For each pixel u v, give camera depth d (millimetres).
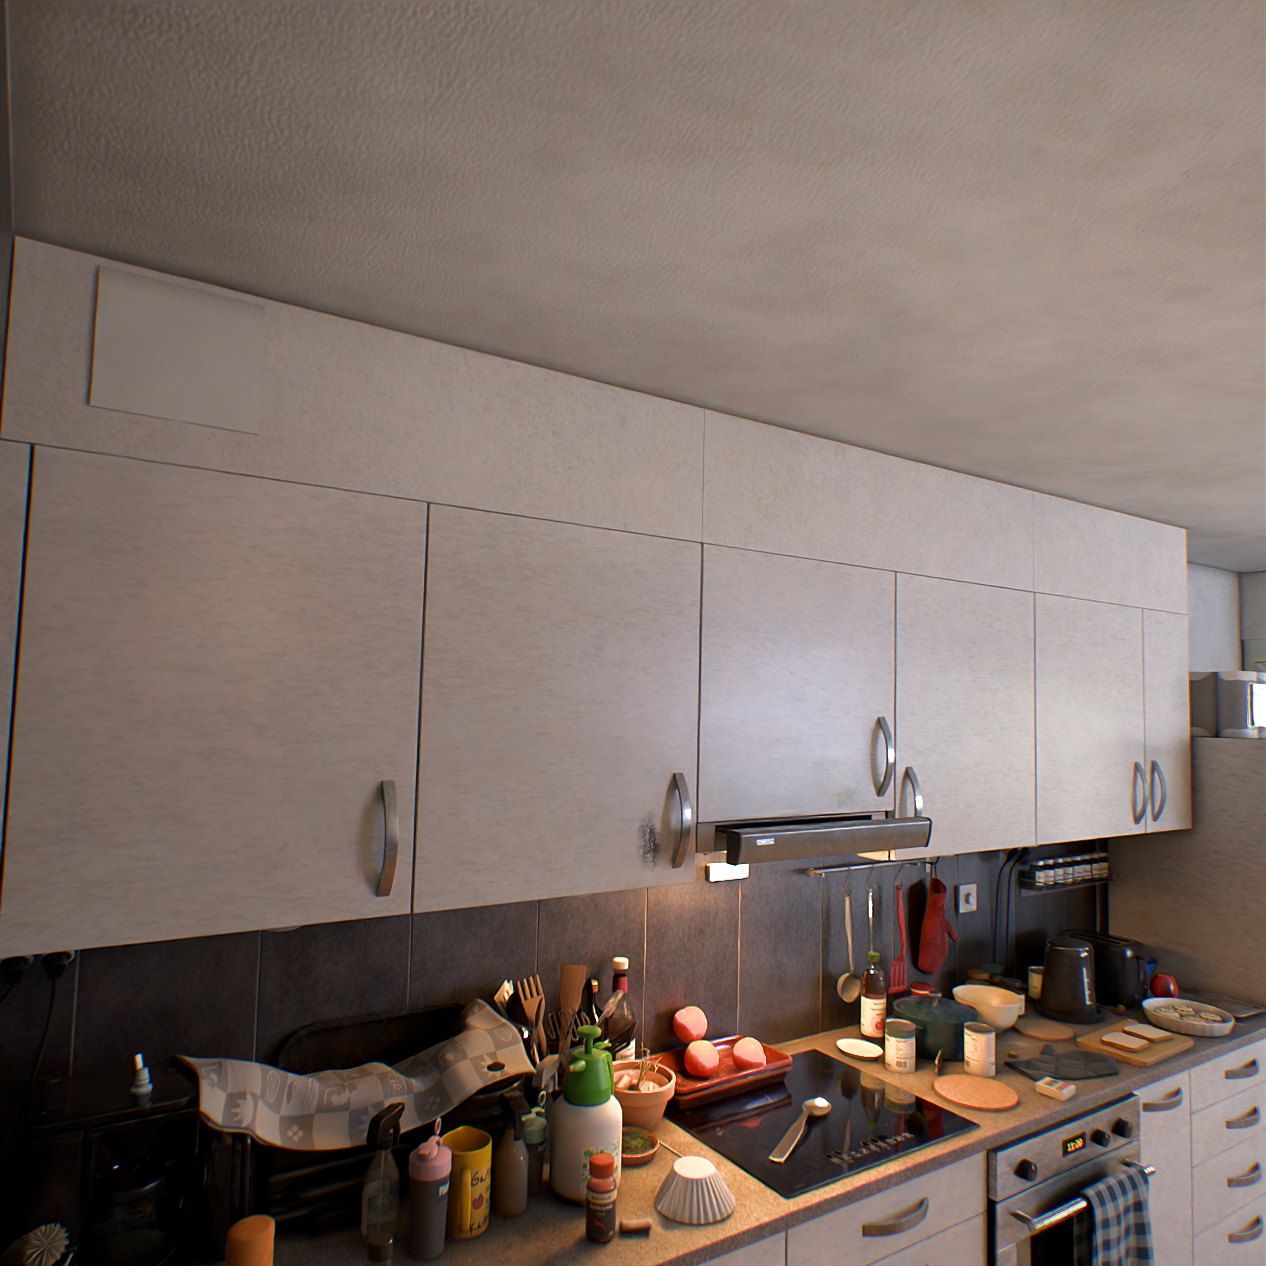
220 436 1454
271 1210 1541
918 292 1425
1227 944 2993
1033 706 2623
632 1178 1761
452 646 1653
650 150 1076
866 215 1206
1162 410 1946
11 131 1071
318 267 1392
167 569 1402
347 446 1566
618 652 1849
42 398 1324
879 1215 1818
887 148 1061
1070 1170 2143
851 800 2198
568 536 1797
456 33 895
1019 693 2589
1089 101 971
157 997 1662
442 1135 1692
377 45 914
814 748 2138
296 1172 1559
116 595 1362
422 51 921
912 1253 1865
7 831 1275
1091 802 2764
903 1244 1851
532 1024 2074
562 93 979
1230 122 999
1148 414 1974
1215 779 3053
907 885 2788
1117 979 2855
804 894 2552
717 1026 2363
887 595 2302
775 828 1920
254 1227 1295
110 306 1372
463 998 1985
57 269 1342
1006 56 907
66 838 1313
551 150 1081
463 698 1660
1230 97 959
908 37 885
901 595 2332
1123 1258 2108
